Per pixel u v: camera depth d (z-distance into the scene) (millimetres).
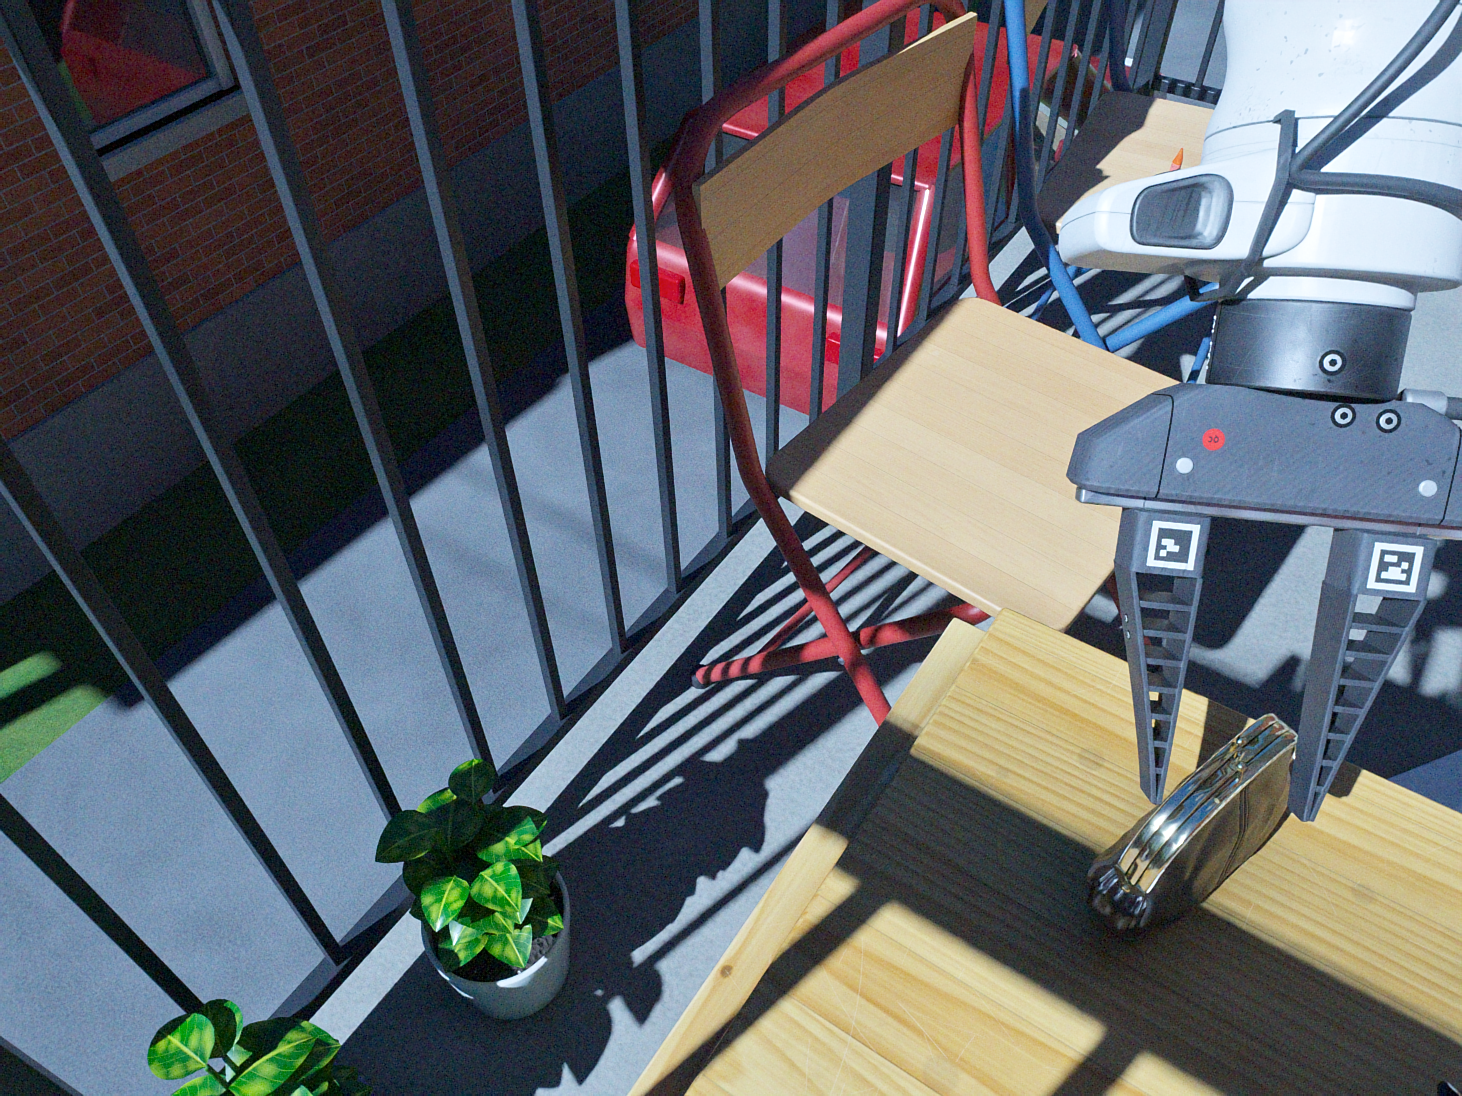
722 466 1398
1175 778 509
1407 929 459
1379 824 491
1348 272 361
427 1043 1164
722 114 893
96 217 607
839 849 513
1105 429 400
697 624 1536
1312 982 445
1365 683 406
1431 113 343
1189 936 459
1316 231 355
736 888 1273
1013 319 1248
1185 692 541
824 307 1455
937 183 1641
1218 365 397
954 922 465
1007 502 1054
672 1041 457
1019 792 506
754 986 472
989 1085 421
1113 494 408
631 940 1234
